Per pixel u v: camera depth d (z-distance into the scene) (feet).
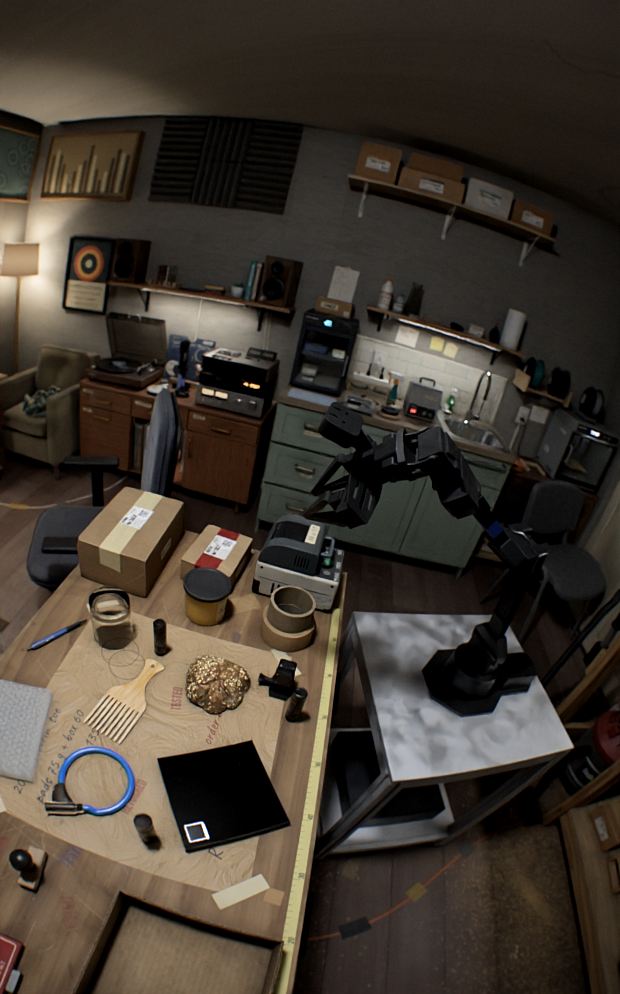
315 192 7.288
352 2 2.497
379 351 8.447
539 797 4.104
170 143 6.967
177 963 0.867
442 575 8.499
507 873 3.141
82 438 8.485
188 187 7.383
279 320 8.485
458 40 2.749
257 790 1.677
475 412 8.730
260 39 3.467
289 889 1.275
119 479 9.074
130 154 7.006
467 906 2.799
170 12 2.836
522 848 3.432
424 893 2.964
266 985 0.814
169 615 2.665
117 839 1.302
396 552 8.251
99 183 7.308
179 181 7.332
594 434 7.298
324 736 2.100
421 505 7.764
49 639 2.153
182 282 8.344
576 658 6.705
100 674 2.097
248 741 1.924
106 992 0.679
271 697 2.278
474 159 6.255
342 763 3.768
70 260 8.285
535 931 2.430
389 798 2.322
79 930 0.874
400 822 3.376
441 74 3.576
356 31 3.034
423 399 7.526
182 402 7.984
